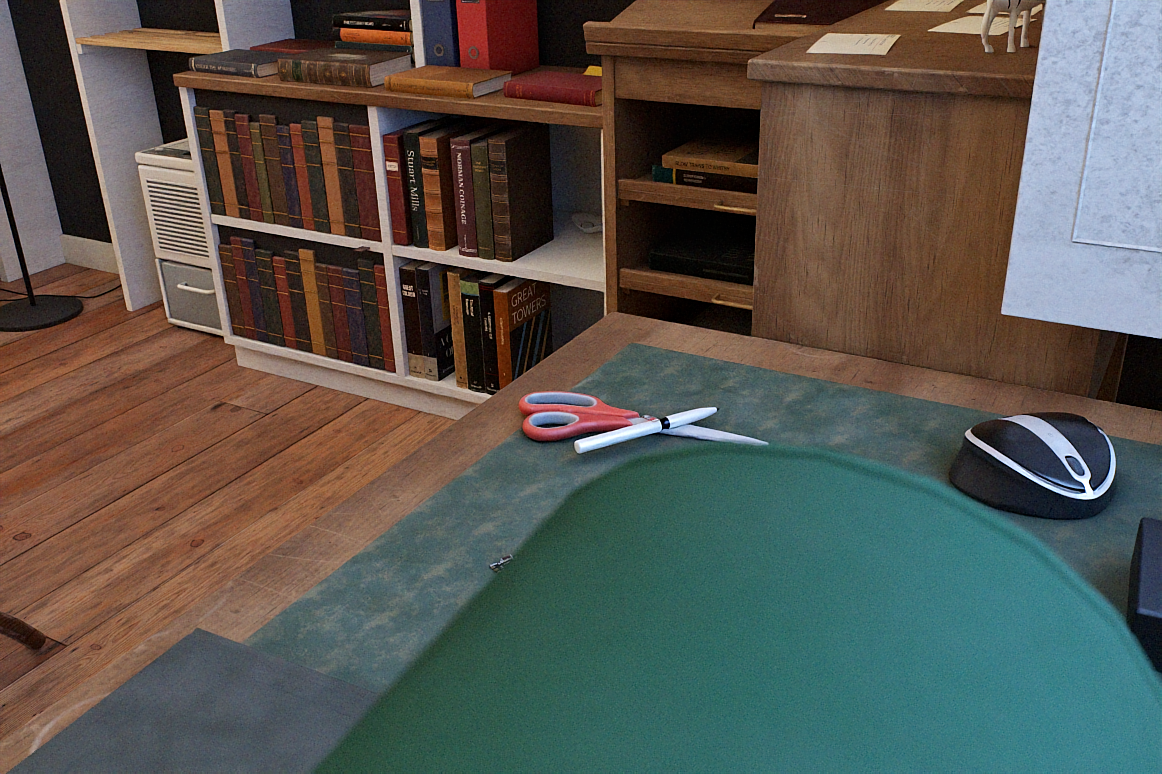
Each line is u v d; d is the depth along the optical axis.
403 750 0.125
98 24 3.038
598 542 0.159
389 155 2.378
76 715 0.642
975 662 0.135
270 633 0.703
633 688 0.124
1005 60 1.015
